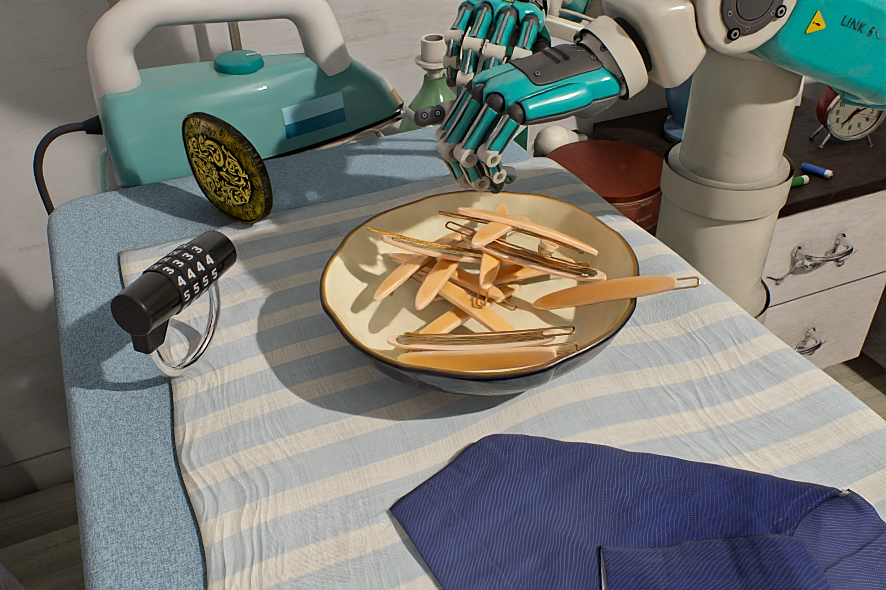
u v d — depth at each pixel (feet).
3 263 4.224
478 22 1.530
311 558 1.173
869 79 1.504
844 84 1.500
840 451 1.320
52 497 4.992
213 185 1.921
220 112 2.187
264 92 2.240
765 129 2.343
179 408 1.426
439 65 3.974
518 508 1.211
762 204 2.444
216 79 2.196
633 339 1.560
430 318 1.532
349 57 2.365
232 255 1.492
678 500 1.185
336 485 1.282
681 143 2.552
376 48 4.386
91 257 1.837
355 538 1.201
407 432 1.372
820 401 1.407
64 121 3.965
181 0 2.089
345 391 1.457
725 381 1.461
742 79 2.266
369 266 1.643
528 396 1.438
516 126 1.316
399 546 1.188
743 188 2.419
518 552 1.162
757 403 1.414
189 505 1.262
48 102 3.892
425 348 1.389
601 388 1.451
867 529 1.181
